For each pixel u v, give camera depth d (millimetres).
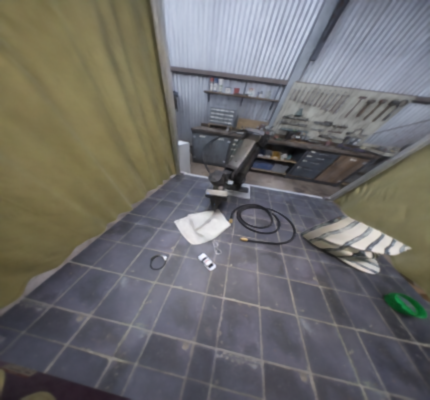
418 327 337
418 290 933
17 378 357
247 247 479
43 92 242
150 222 523
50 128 260
